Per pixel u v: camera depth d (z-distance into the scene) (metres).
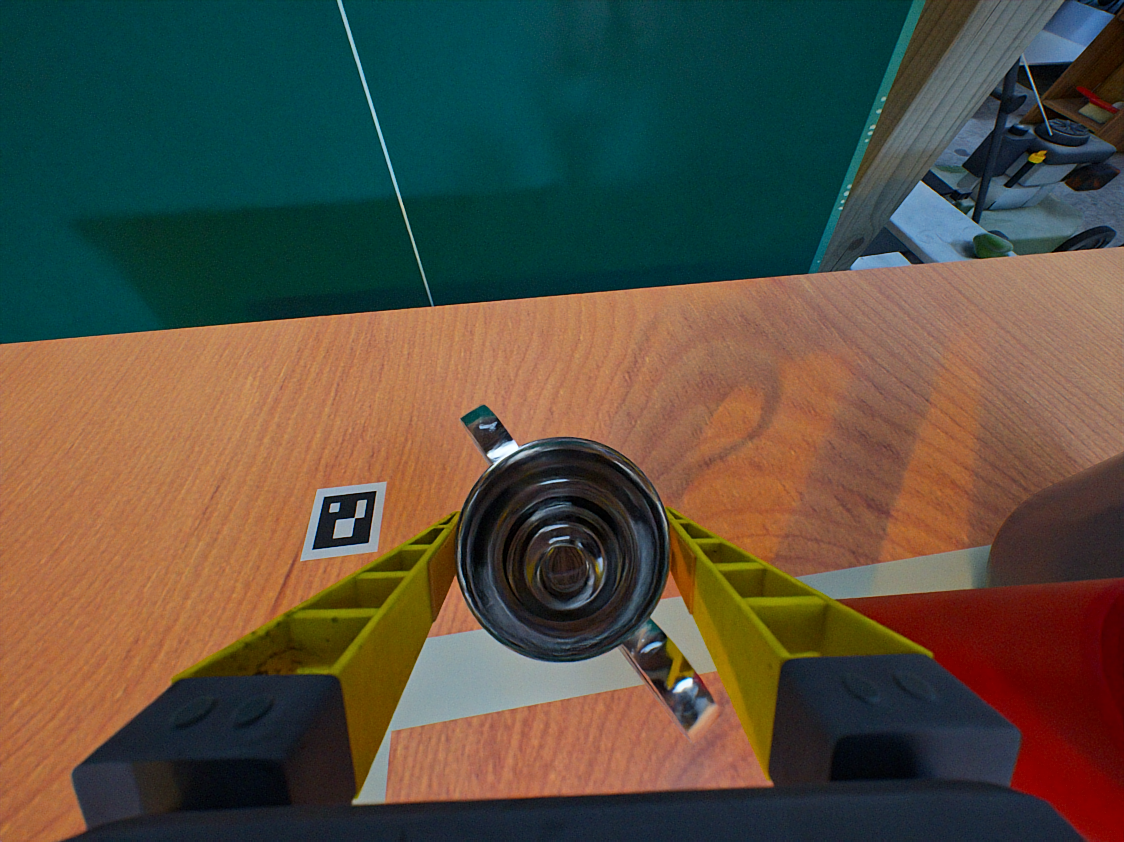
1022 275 0.368
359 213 0.547
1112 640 0.069
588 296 0.346
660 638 0.097
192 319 0.611
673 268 0.671
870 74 0.525
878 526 0.239
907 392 0.294
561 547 0.195
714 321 0.331
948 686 0.054
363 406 0.281
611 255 0.640
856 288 0.356
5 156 0.456
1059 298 0.352
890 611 0.118
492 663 0.199
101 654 0.199
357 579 0.086
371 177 0.521
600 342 0.317
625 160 0.551
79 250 0.528
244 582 0.218
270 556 0.225
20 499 0.241
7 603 0.211
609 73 0.485
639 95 0.504
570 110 0.504
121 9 0.396
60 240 0.517
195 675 0.058
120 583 0.217
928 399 0.291
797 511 0.244
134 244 0.533
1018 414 0.284
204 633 0.205
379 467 0.256
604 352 0.311
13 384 0.287
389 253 0.588
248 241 0.550
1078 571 0.162
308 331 0.319
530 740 0.183
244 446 0.263
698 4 0.455
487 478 0.125
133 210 0.507
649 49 0.475
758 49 0.490
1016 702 0.077
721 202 0.609
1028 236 1.363
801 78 0.517
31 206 0.489
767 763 0.063
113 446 0.262
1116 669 0.066
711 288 0.353
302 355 0.306
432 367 0.301
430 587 0.095
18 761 0.177
